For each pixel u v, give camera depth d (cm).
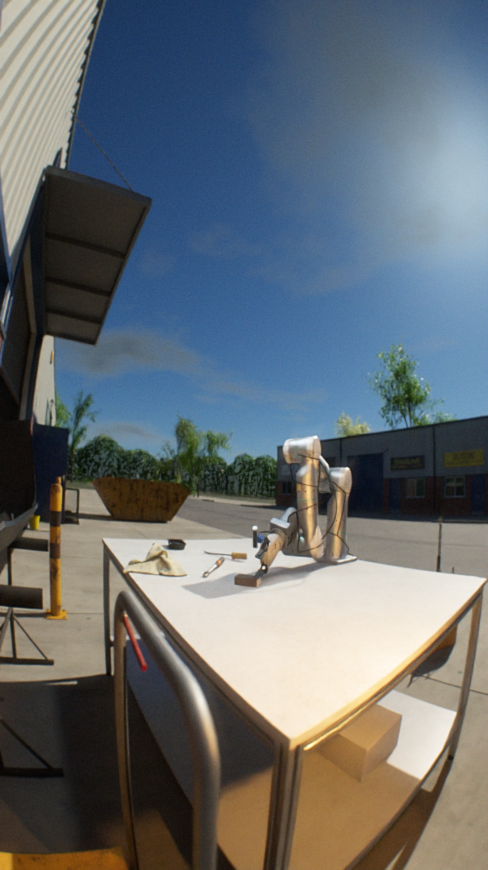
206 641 73.9
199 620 86.9
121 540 195.0
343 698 50.2
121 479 1026.5
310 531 150.6
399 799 70.1
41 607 96.4
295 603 106.3
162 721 115.7
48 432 750.7
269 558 139.7
